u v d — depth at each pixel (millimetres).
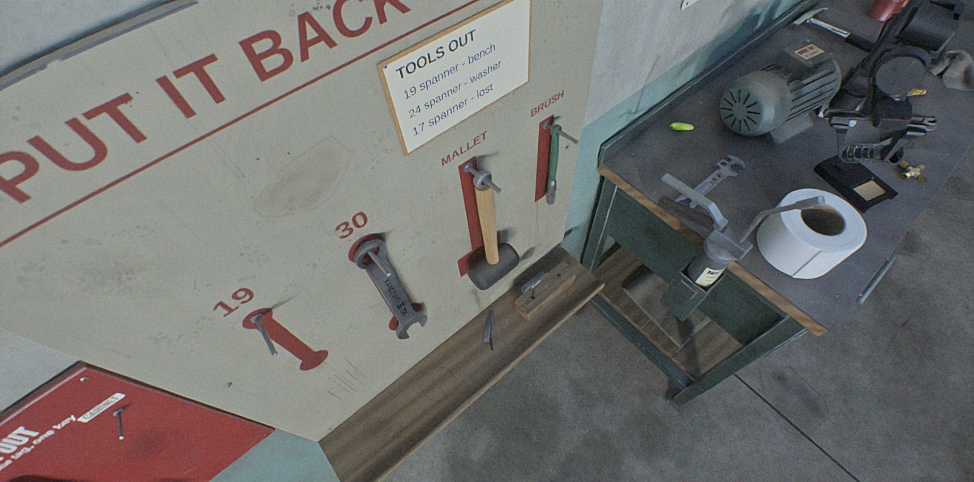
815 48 967
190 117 357
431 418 983
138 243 396
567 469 1487
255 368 639
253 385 664
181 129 358
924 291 1772
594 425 1561
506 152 715
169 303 462
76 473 562
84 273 380
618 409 1586
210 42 331
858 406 1545
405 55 456
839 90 1077
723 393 1596
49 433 492
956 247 1876
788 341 1003
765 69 1014
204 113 362
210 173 400
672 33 916
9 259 331
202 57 334
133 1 314
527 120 695
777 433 1513
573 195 1135
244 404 680
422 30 454
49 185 319
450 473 1499
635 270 1672
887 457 1451
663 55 956
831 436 1497
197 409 648
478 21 490
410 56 460
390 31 429
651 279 1625
